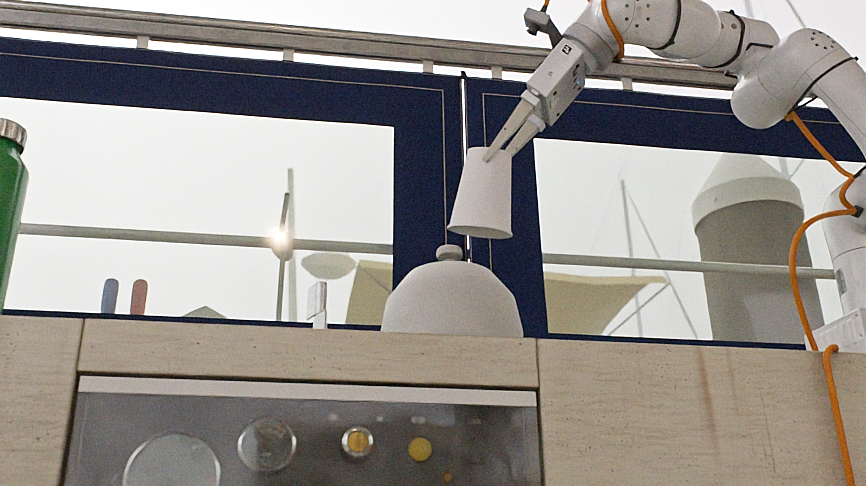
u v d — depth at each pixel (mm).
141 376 925
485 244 1395
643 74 1571
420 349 973
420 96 1492
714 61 1333
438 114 1484
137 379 914
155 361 924
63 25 1432
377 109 1466
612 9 1232
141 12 1463
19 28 1437
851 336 1146
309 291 1078
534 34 1328
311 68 1482
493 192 1258
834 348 1035
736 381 1015
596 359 1000
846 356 1050
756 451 984
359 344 965
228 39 1469
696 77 1587
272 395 929
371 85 1485
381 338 972
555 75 1246
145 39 1455
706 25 1254
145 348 928
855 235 1232
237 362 937
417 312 1042
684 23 1246
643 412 982
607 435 965
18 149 1083
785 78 1237
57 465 868
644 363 1007
